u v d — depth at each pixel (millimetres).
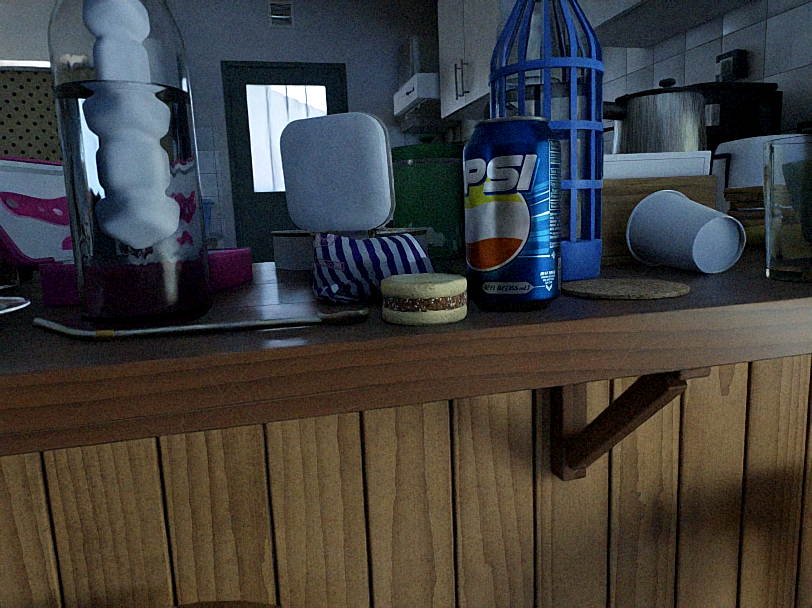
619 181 611
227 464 543
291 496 563
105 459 514
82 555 521
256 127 3808
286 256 739
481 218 354
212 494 543
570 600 666
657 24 1699
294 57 3788
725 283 450
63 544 515
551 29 692
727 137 1346
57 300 471
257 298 477
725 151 1194
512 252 347
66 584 521
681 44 1801
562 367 334
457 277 348
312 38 3800
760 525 725
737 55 1555
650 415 489
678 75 1824
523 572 644
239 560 559
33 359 287
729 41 1621
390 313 338
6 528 501
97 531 521
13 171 542
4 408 262
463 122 3715
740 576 732
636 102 828
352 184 523
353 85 3908
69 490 510
